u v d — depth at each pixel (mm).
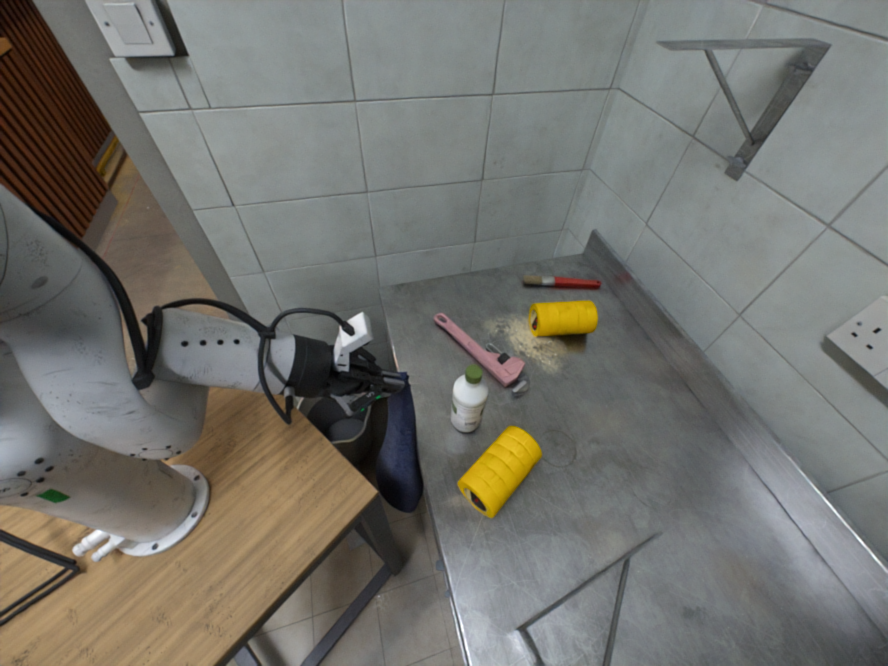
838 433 596
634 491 648
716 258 740
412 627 1182
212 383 392
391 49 712
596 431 716
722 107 674
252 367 400
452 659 1138
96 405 316
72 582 499
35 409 342
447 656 1142
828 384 596
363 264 1085
